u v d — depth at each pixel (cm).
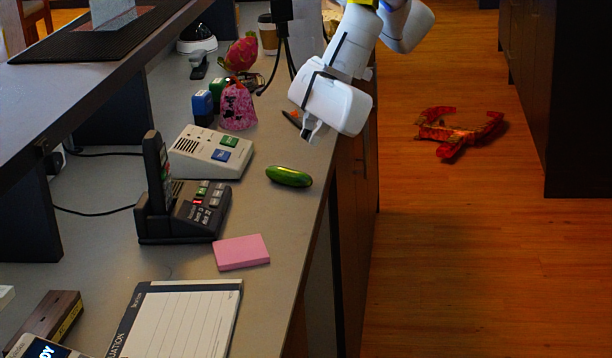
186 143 144.7
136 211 119.0
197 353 94.1
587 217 298.1
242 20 256.4
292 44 194.8
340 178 167.7
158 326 99.7
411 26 157.5
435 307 250.7
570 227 291.9
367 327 243.3
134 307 104.1
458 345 232.2
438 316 246.1
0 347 99.9
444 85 451.0
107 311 105.8
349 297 187.0
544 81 311.4
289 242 119.8
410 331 240.0
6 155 100.3
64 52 143.7
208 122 167.6
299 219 126.5
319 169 144.0
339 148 165.9
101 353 97.4
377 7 133.7
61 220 131.7
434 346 232.5
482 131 362.1
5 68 138.5
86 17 170.0
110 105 157.8
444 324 242.1
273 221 126.5
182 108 180.1
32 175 112.5
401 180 338.6
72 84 127.0
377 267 275.0
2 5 340.8
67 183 145.6
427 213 309.4
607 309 243.7
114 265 116.9
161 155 118.2
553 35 289.6
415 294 258.2
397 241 290.8
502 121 390.2
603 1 279.4
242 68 200.8
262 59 213.0
